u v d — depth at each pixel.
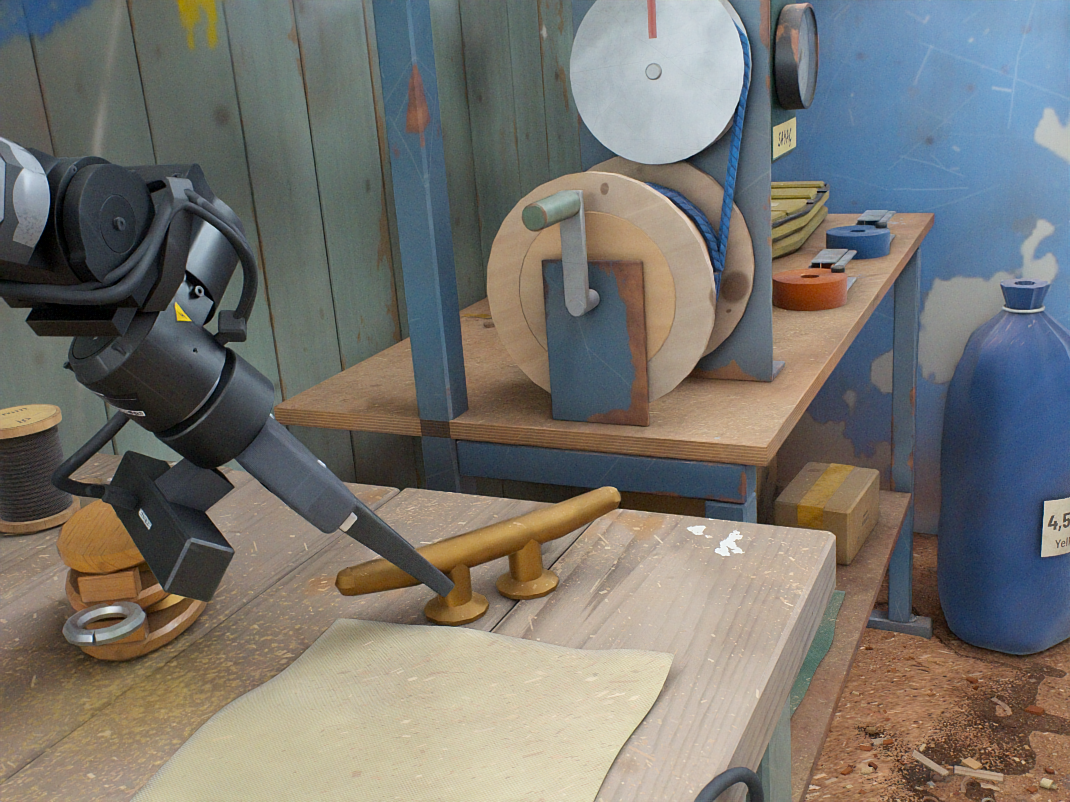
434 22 1.721
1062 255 2.465
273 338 1.424
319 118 1.477
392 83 1.084
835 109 2.561
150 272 0.541
